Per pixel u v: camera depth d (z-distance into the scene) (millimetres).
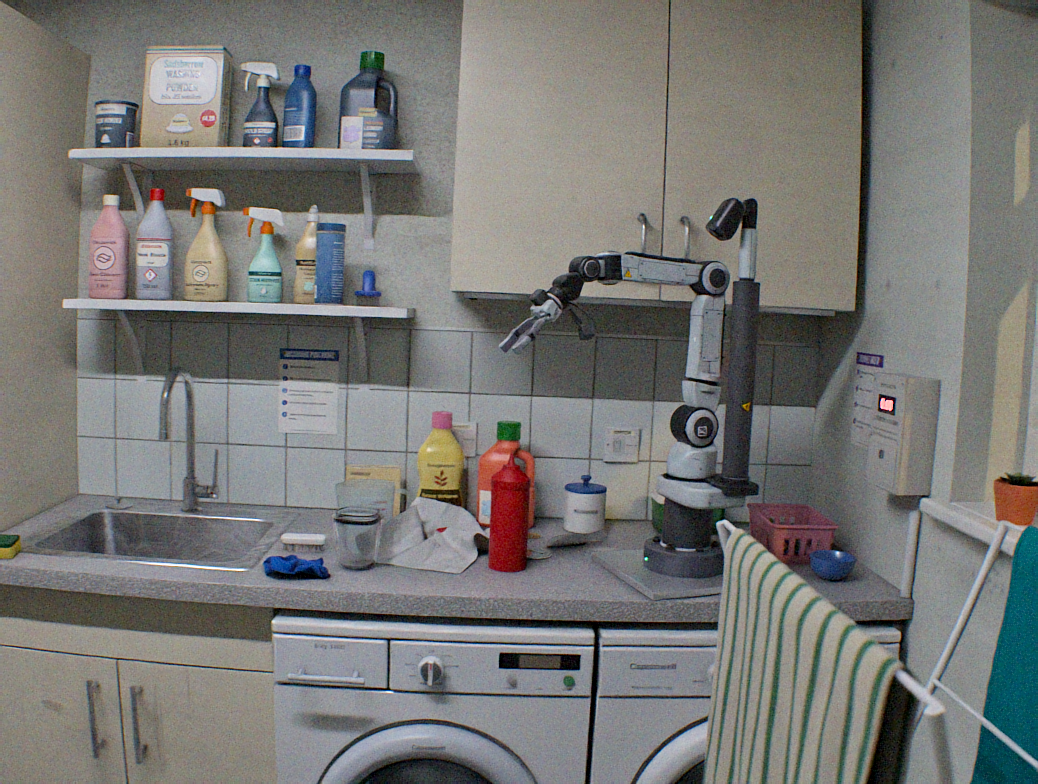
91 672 1680
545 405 2279
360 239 2230
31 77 1858
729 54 1909
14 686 1679
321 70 2187
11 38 1743
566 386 2276
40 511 2039
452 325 2257
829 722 690
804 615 767
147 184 2194
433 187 2224
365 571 1769
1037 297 1531
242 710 1696
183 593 1629
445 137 2213
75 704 1686
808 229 1950
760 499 2320
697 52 1906
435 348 2258
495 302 2255
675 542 1794
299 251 2099
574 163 1922
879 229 1921
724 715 982
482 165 1917
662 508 2161
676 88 1913
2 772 1697
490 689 1643
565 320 2265
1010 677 1022
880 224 1916
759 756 845
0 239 1796
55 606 1665
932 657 1582
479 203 1924
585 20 1893
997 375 1547
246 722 1698
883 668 617
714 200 1938
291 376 2250
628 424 2290
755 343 1698
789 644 795
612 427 2282
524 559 1828
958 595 1507
